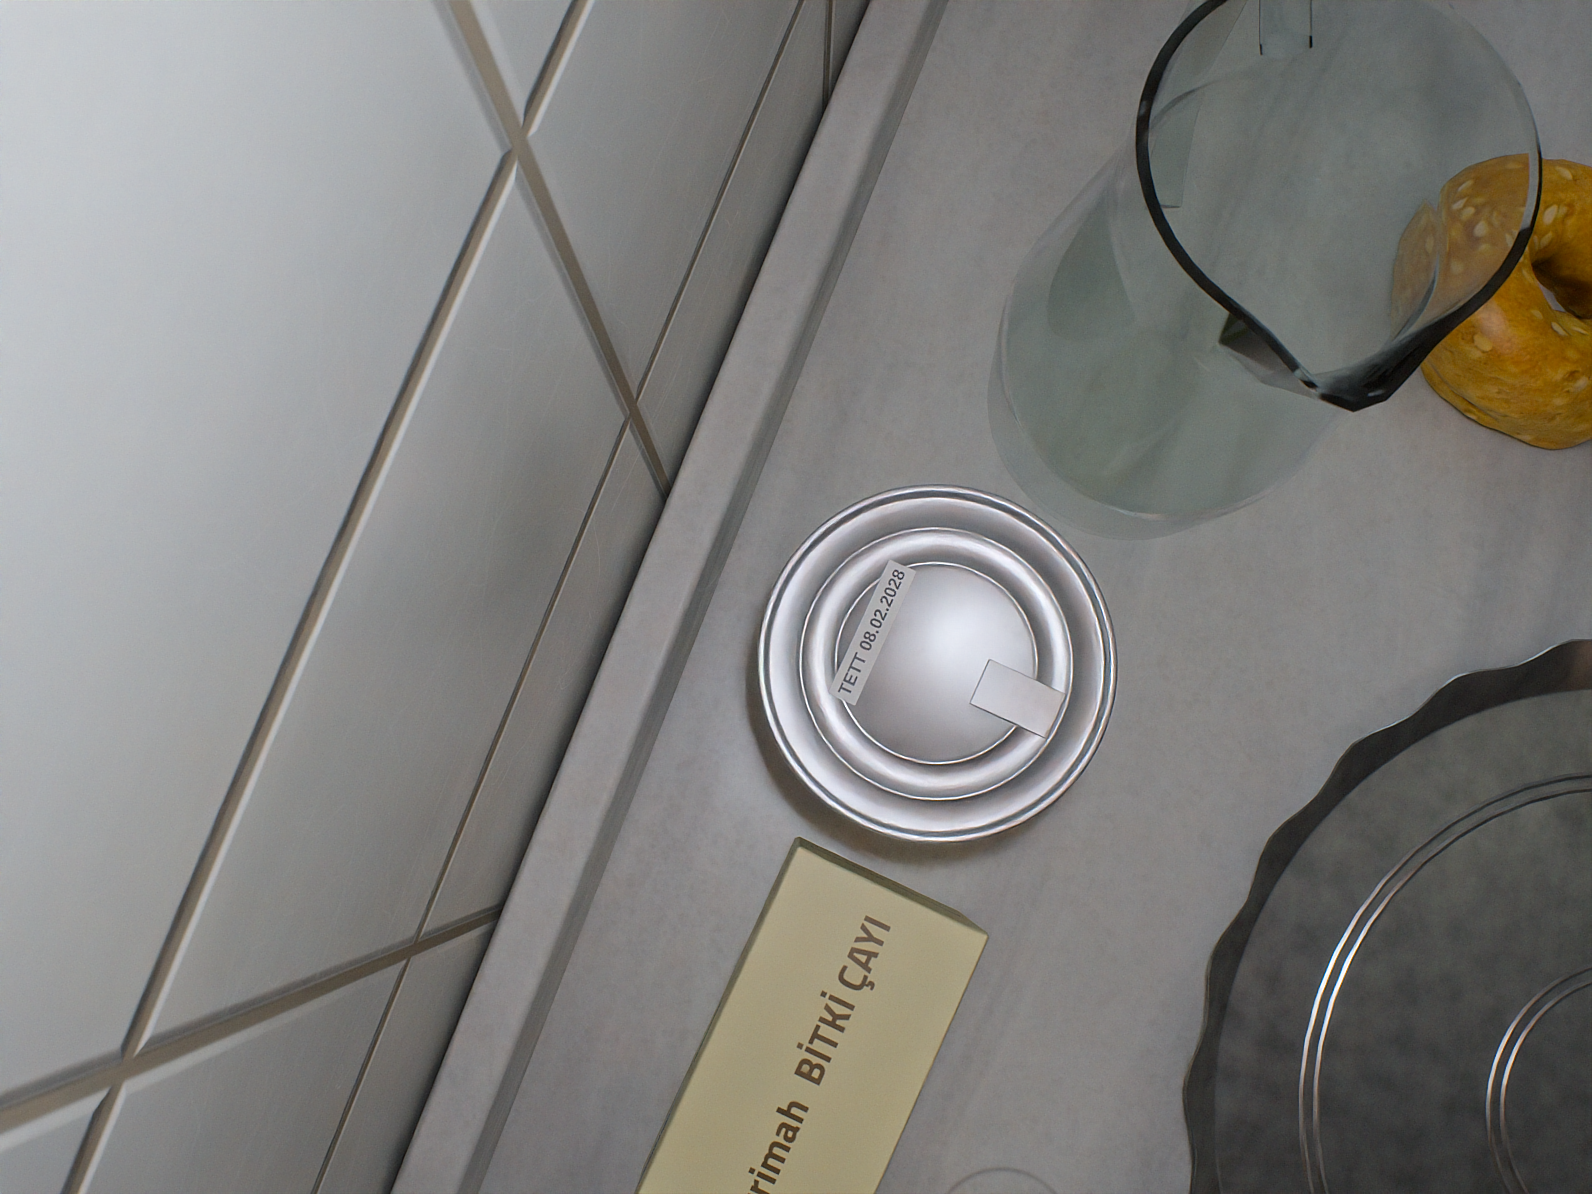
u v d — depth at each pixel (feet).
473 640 0.953
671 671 1.518
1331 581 1.651
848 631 1.269
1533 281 1.547
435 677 0.896
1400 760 1.613
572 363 0.938
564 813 1.423
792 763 1.240
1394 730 1.552
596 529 1.214
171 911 0.618
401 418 0.673
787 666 1.265
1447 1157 1.551
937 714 1.259
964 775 1.251
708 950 1.596
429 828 1.026
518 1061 1.467
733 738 1.629
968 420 1.680
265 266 0.491
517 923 1.408
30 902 0.492
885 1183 1.560
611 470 1.184
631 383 1.135
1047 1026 1.583
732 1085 1.335
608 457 1.154
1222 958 1.531
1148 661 1.639
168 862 0.596
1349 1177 1.549
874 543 1.278
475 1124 1.381
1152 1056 1.578
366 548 0.692
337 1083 1.033
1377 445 1.674
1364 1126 1.556
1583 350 1.544
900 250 1.709
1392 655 1.639
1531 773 1.610
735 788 1.621
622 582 1.437
